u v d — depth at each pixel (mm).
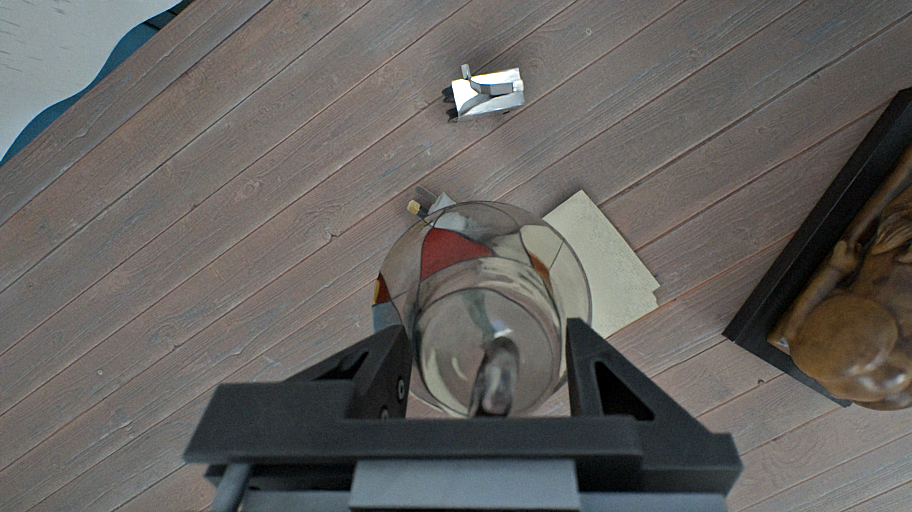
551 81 366
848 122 345
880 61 337
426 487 81
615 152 367
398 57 378
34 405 466
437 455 83
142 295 435
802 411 376
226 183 410
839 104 344
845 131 346
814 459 380
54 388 461
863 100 342
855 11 335
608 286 378
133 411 453
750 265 366
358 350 127
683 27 350
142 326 439
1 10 319
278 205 407
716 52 349
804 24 340
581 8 356
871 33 335
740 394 381
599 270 377
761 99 350
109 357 448
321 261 409
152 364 444
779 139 352
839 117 345
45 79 381
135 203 423
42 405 465
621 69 359
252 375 432
